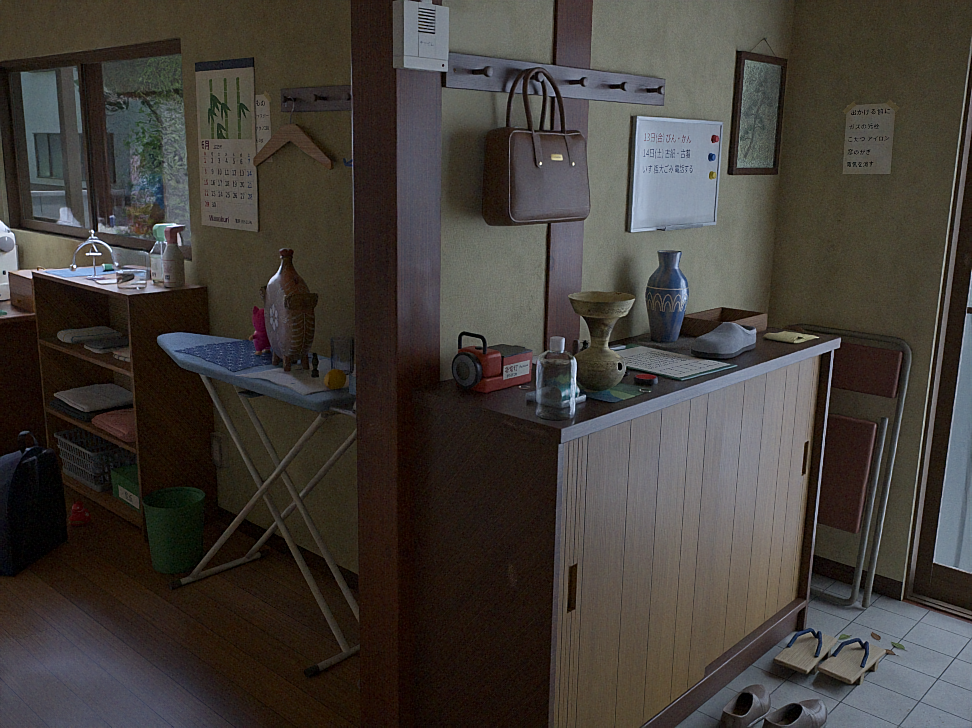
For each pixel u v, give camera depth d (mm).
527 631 1848
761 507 2491
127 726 2275
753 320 2627
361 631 2149
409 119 1840
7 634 2690
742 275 2989
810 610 2931
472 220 2030
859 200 2904
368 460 2034
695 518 2176
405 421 1968
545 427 1724
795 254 3072
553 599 1791
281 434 3154
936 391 2882
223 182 3150
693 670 2298
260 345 2783
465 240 2024
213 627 2750
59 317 3740
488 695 1956
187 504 3213
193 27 3148
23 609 2835
